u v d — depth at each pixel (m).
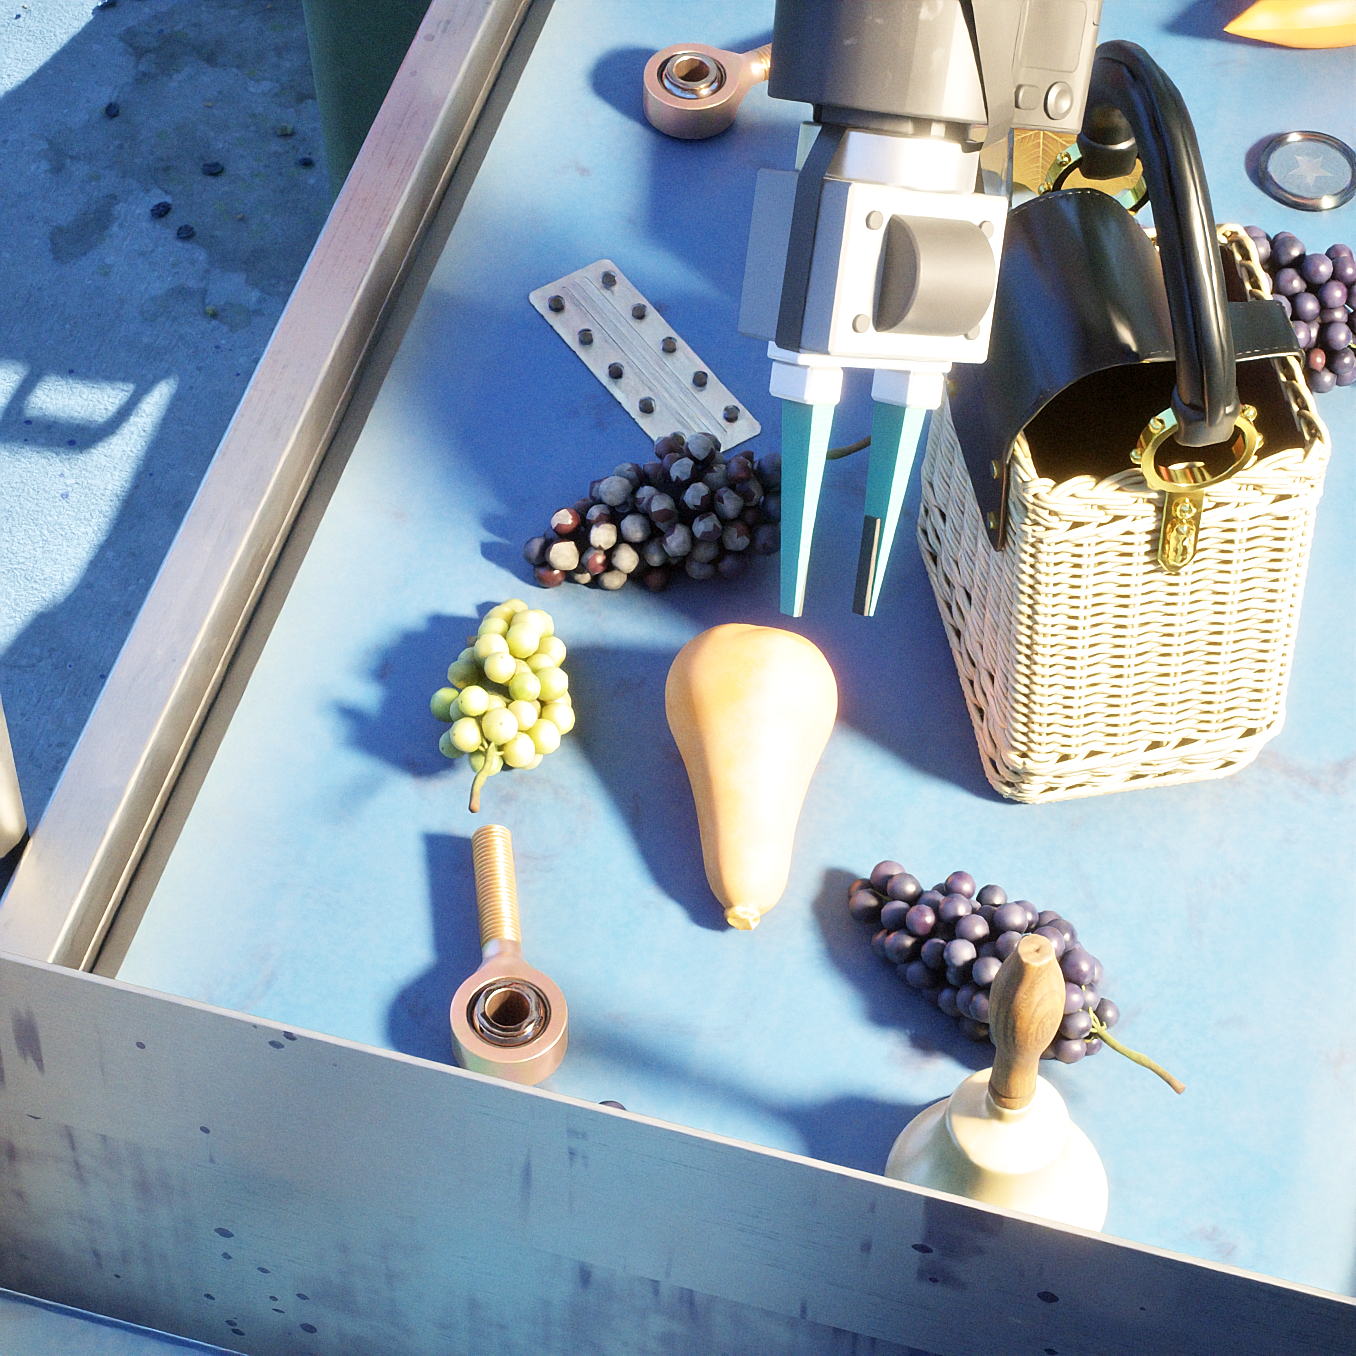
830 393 1.150
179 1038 1.131
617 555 1.515
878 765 1.484
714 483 1.516
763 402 1.603
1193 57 1.741
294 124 3.010
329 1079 1.125
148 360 2.849
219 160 2.983
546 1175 1.134
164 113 3.015
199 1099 1.158
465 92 1.690
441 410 1.596
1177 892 1.449
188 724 1.487
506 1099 1.104
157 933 1.429
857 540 1.556
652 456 1.583
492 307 1.634
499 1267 1.205
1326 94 1.727
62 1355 1.318
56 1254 1.290
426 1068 1.103
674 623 1.527
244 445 1.540
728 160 1.693
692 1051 1.401
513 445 1.585
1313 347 1.586
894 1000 1.416
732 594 1.537
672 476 1.512
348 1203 1.200
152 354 2.853
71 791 1.430
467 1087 1.105
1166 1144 1.379
